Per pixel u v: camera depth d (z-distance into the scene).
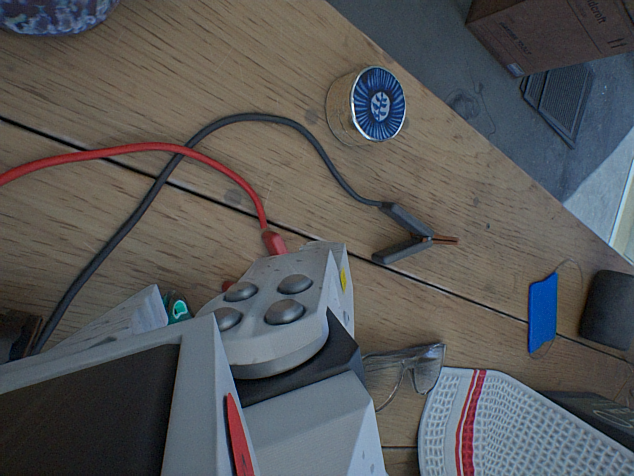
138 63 0.193
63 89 0.178
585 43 1.498
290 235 0.256
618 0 1.287
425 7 1.487
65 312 0.190
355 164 0.277
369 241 0.294
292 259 0.078
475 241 0.370
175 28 0.201
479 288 0.384
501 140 1.872
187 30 0.204
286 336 0.051
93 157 0.183
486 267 0.386
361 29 1.335
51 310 0.187
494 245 0.388
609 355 0.609
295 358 0.053
